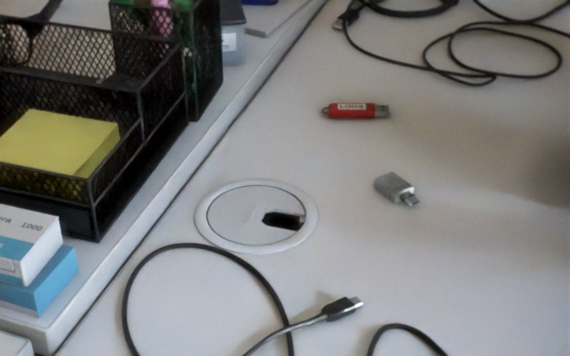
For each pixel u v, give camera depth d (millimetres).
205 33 734
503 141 737
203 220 672
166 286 618
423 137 748
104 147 647
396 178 688
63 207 619
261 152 744
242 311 595
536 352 554
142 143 665
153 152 688
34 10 943
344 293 604
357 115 773
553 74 815
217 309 598
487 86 806
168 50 719
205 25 729
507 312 582
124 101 707
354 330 576
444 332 571
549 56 841
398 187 679
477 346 560
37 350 581
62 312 577
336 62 859
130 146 645
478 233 646
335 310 581
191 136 736
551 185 686
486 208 668
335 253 637
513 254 626
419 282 609
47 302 578
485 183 693
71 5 949
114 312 601
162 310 600
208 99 771
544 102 779
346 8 949
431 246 638
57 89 740
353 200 685
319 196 692
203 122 752
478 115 770
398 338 568
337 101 802
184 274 627
